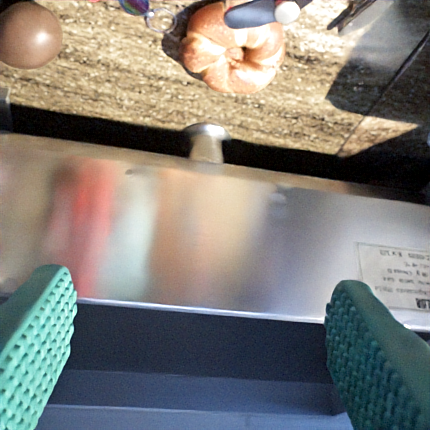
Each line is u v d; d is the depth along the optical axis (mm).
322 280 527
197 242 512
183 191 536
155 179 535
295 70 579
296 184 589
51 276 105
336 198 582
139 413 802
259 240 531
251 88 555
